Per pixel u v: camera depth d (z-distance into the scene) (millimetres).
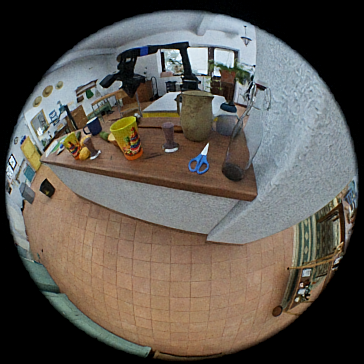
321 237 734
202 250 1050
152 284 850
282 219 348
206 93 297
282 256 853
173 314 632
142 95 3319
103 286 752
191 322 552
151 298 750
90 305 488
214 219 645
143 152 379
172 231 1172
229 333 336
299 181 170
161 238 1132
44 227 1014
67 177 787
